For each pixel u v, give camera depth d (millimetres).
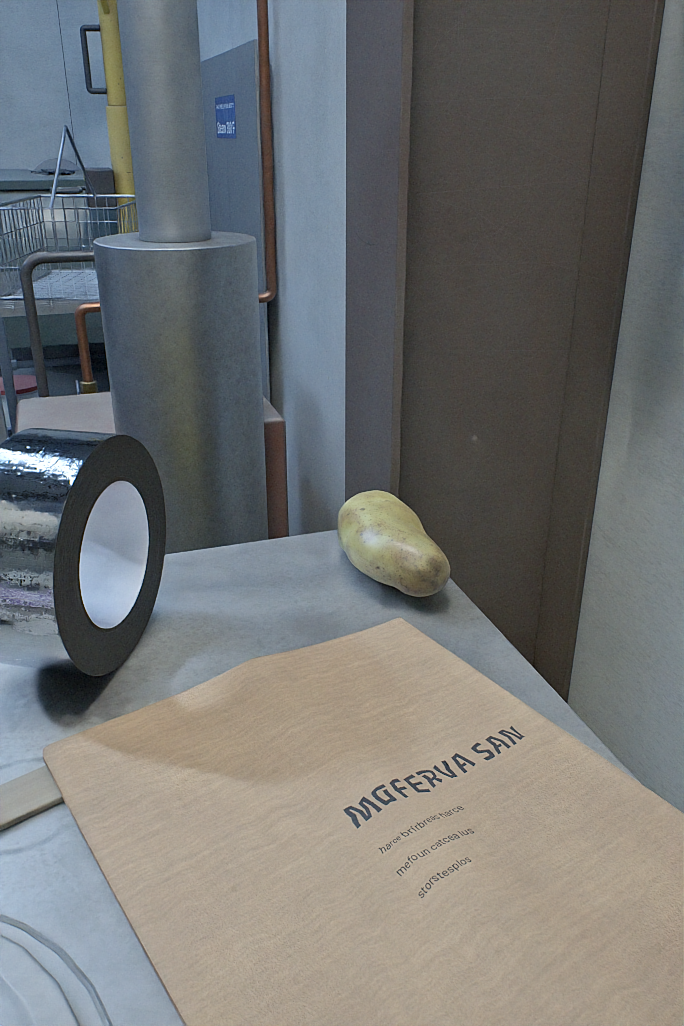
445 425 871
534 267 832
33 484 380
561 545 952
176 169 1299
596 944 289
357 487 898
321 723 390
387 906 304
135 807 347
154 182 1304
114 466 418
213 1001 271
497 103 755
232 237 1416
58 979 151
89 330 3564
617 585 876
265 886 312
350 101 767
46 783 361
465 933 292
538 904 303
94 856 325
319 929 295
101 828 336
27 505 375
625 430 829
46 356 4669
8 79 4099
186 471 1426
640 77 728
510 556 969
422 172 757
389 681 429
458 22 716
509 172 784
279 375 2168
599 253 816
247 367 1422
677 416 755
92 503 399
